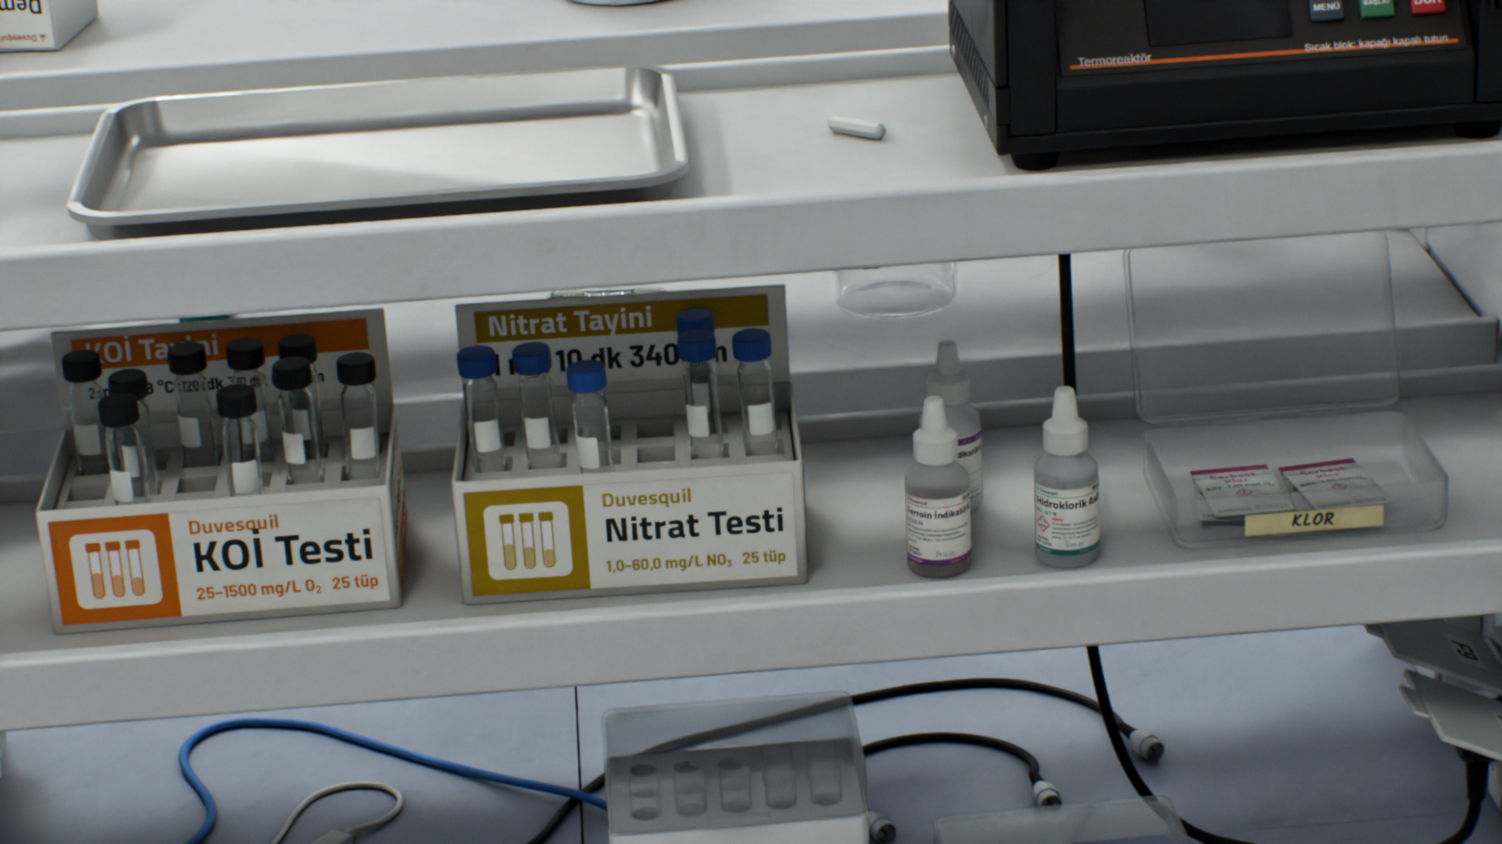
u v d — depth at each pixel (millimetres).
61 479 1533
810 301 1847
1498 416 1641
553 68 1643
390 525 1482
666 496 1480
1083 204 1394
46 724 1452
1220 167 1393
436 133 1535
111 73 1628
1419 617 1481
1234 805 1832
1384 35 1426
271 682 1452
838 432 1656
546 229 1381
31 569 1560
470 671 1457
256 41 1708
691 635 1458
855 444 1650
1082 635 1472
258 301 1384
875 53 1583
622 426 1560
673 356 1559
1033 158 1435
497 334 1551
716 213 1383
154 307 1382
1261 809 1826
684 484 1478
